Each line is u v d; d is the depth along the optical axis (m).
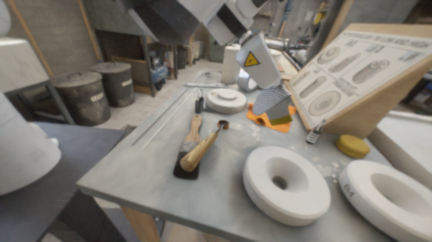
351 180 0.281
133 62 2.137
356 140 0.409
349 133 0.460
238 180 0.308
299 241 0.230
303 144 0.421
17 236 0.256
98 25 1.851
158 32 0.176
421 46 0.332
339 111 0.415
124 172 0.300
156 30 0.173
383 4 3.314
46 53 1.515
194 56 4.177
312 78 0.625
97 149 0.425
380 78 0.369
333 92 0.476
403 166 0.396
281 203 0.230
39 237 0.259
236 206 0.265
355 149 0.381
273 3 3.735
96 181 0.279
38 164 0.340
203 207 0.259
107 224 0.639
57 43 1.585
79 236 0.500
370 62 0.423
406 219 0.227
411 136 0.492
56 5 1.513
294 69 1.091
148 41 2.023
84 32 1.818
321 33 0.965
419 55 0.324
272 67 0.234
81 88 1.370
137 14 0.162
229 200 0.273
